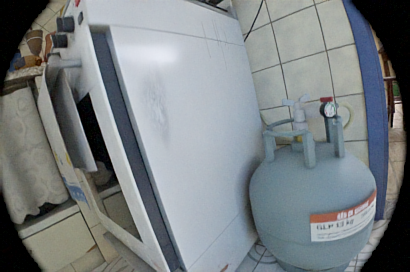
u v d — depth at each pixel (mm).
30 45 763
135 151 344
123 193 375
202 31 493
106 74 310
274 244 452
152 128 358
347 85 535
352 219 340
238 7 682
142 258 455
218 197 497
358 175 375
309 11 534
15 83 555
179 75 419
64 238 621
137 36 343
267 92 722
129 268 689
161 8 390
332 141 498
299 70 620
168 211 372
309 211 367
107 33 313
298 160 440
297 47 599
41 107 426
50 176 632
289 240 407
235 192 560
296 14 563
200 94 469
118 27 313
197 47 473
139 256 468
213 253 467
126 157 318
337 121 393
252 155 657
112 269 697
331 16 497
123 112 331
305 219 371
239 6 678
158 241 366
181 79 423
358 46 471
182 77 426
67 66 306
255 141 682
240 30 661
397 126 1338
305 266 403
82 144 363
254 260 597
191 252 411
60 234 612
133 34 336
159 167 364
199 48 478
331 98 462
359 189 354
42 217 607
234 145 573
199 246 431
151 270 423
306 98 470
